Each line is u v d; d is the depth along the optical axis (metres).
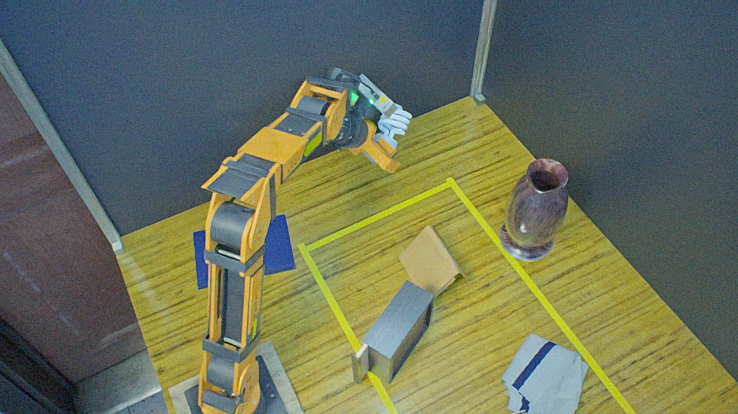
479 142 1.433
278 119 0.937
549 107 1.276
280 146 0.873
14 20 0.882
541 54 1.231
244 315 0.892
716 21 0.852
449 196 1.345
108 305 1.719
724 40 0.853
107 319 1.760
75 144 1.081
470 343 1.149
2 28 0.882
